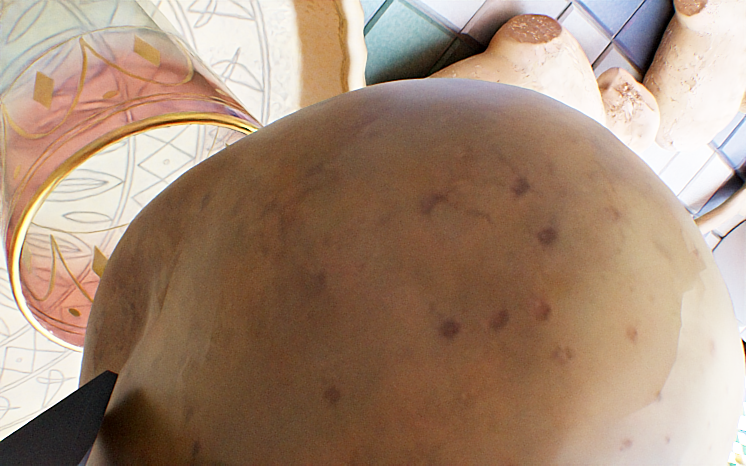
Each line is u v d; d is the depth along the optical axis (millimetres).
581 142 87
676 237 85
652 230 82
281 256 84
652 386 75
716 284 85
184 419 82
